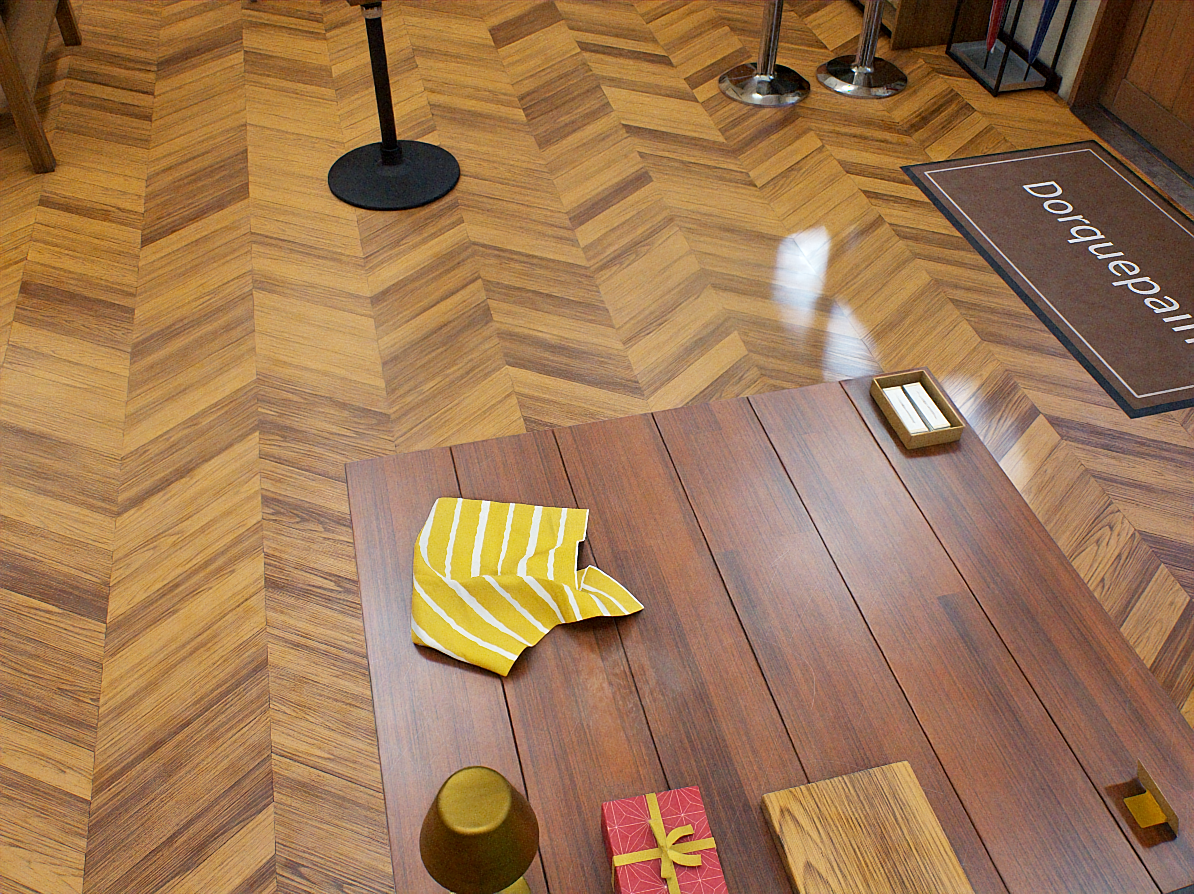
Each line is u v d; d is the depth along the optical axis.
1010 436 2.497
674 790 0.978
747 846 0.993
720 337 2.750
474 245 3.036
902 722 1.089
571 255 3.006
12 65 3.058
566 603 1.141
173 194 3.211
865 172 3.350
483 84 3.751
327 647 2.054
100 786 1.844
